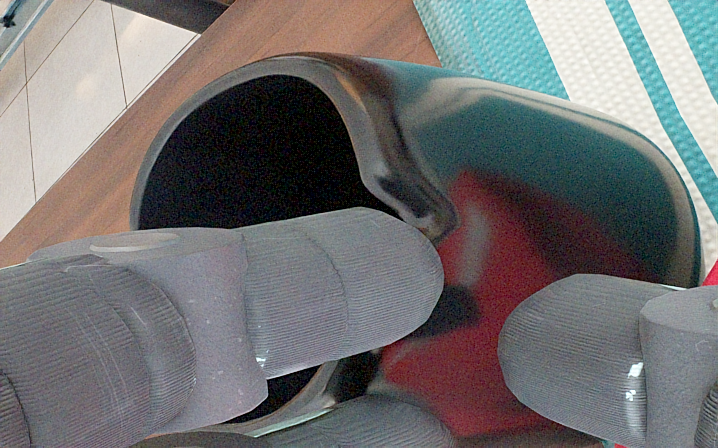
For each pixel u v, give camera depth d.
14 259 0.474
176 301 0.091
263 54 0.330
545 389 0.113
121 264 0.089
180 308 0.091
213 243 0.096
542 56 0.230
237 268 0.096
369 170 0.140
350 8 0.297
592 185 0.161
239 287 0.097
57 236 0.437
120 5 0.439
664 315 0.099
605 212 0.161
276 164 0.209
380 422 0.116
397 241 0.110
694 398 0.094
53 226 0.442
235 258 0.096
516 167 0.152
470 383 0.145
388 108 0.144
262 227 0.106
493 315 0.143
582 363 0.108
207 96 0.178
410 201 0.141
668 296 0.107
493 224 0.145
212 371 0.093
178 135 0.188
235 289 0.096
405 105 0.147
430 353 0.139
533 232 0.149
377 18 0.286
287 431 0.114
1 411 0.069
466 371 0.143
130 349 0.081
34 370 0.073
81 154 2.367
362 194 0.227
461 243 0.141
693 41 0.199
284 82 0.172
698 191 0.192
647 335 0.099
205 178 0.201
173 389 0.086
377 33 0.284
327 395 0.137
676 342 0.094
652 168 0.176
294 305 0.099
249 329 0.098
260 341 0.098
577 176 0.160
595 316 0.110
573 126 0.169
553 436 0.168
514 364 0.117
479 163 0.148
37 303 0.078
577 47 0.223
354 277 0.105
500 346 0.122
